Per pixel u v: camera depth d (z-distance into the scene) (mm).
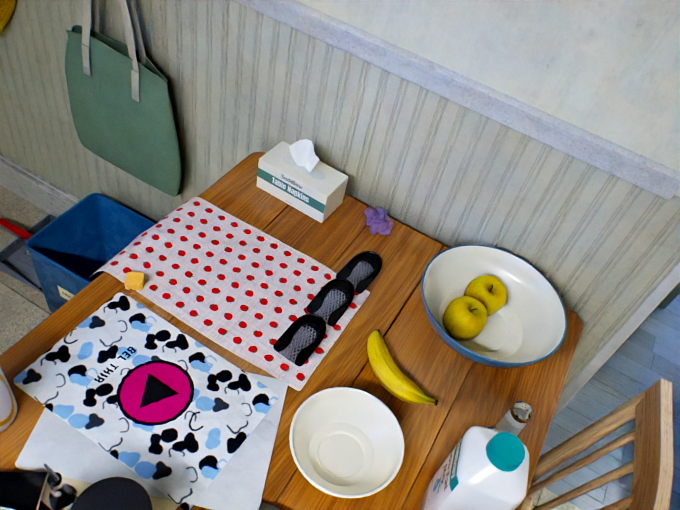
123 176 1767
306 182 1208
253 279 1111
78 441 852
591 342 1266
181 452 866
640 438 947
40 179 2012
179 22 1305
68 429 863
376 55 1103
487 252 1167
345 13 1095
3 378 811
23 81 1731
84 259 1908
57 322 980
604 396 2012
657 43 875
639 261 1098
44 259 1615
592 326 1240
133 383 925
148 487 827
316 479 858
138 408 899
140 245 1114
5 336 1768
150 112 1419
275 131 1356
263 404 945
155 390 923
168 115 1413
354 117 1224
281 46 1209
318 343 1028
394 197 1298
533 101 1018
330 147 1303
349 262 1169
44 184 2013
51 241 1727
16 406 867
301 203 1241
